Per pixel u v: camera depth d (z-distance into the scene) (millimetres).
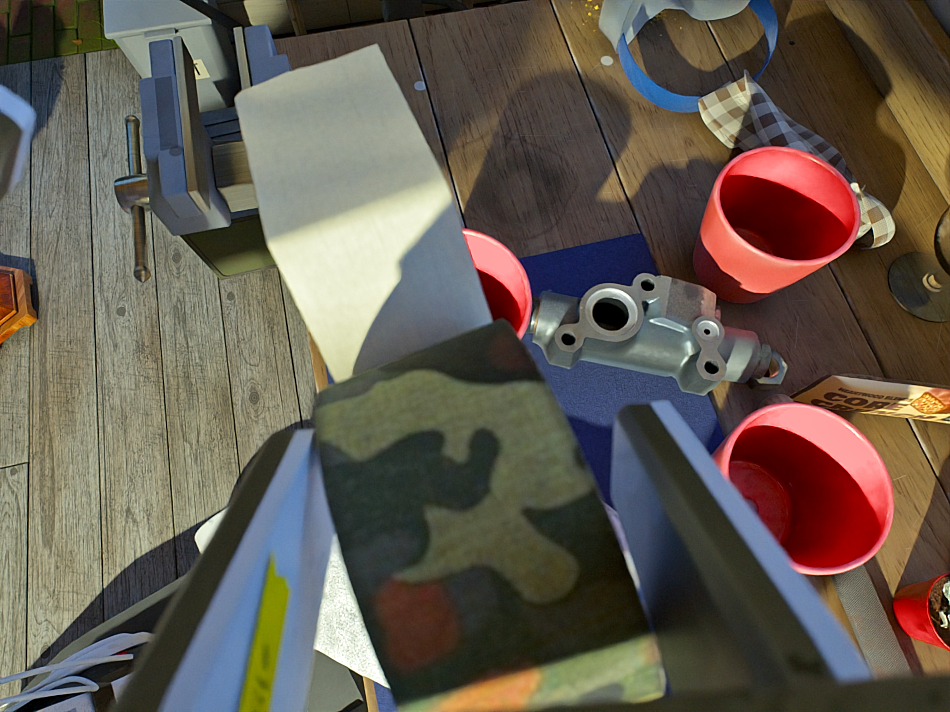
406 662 83
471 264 129
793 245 527
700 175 585
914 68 584
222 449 1359
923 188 588
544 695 88
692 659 72
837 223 477
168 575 1264
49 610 1234
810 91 627
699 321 454
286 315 1479
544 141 595
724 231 458
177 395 1399
